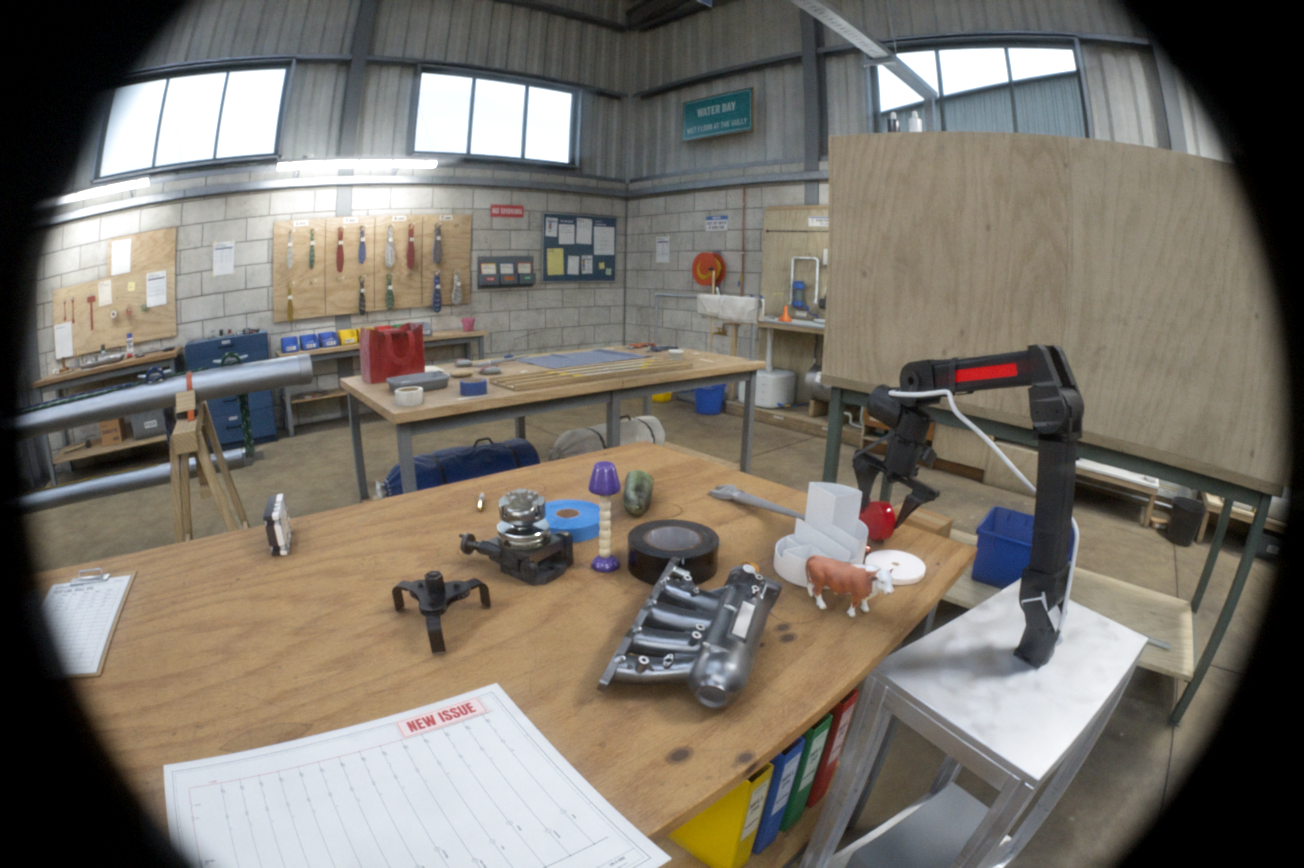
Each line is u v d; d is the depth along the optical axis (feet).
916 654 2.371
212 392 5.232
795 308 16.816
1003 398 5.140
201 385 5.104
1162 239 3.454
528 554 2.619
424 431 6.300
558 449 10.070
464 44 16.035
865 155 5.759
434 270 17.209
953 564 2.806
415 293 16.955
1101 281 4.086
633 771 1.534
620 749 1.630
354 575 2.560
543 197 19.309
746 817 2.458
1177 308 3.484
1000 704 1.926
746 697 1.890
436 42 15.378
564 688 1.921
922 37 11.846
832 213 6.268
